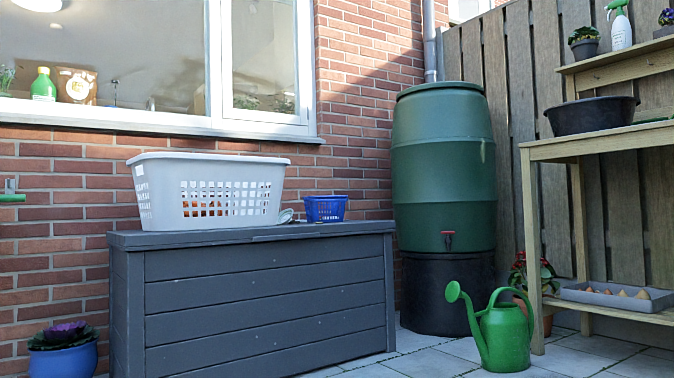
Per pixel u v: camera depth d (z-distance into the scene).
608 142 1.592
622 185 1.990
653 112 1.834
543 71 2.310
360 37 2.632
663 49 1.806
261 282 1.591
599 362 1.719
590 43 1.978
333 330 1.753
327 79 2.480
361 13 2.647
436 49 2.928
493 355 1.645
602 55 1.900
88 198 1.772
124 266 1.424
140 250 1.373
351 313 1.808
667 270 1.843
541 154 1.808
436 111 2.163
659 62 1.817
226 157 1.579
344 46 2.558
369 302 1.864
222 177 1.591
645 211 1.964
